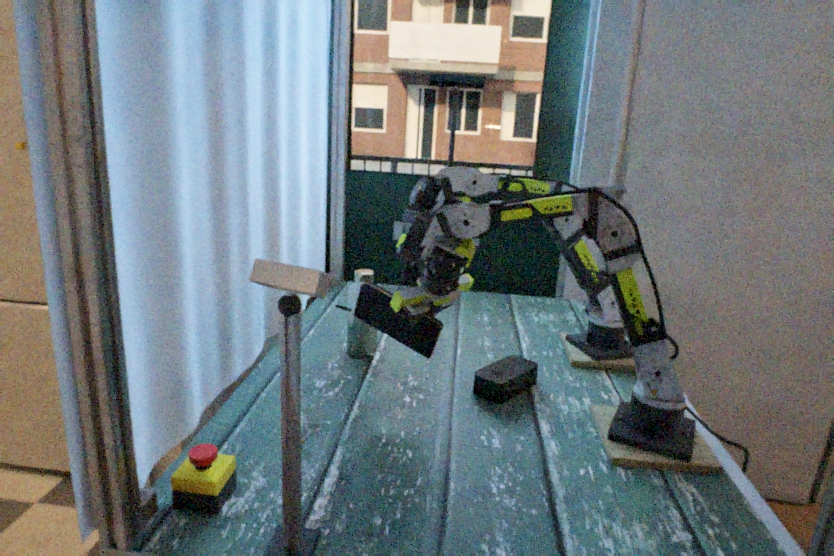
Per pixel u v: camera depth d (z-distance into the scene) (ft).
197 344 3.333
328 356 4.369
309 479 2.880
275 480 2.855
